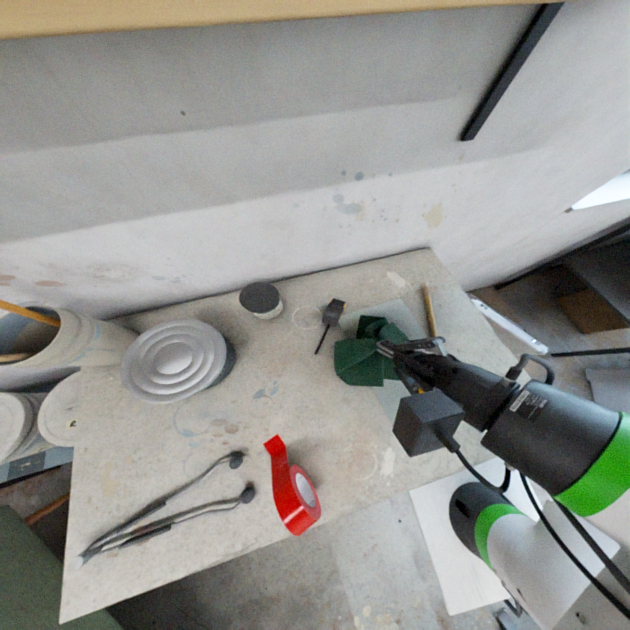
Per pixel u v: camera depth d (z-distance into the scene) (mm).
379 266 556
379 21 168
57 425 553
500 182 408
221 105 190
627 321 957
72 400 579
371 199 356
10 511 771
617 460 126
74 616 296
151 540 329
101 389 420
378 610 860
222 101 188
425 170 328
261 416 404
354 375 434
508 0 85
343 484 362
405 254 574
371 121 238
